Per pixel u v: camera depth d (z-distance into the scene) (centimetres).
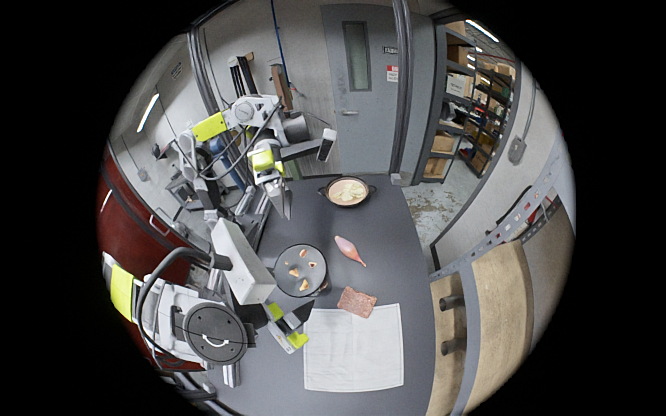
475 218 62.0
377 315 30.8
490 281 23.3
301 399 14.6
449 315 46.7
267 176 19.9
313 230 50.1
